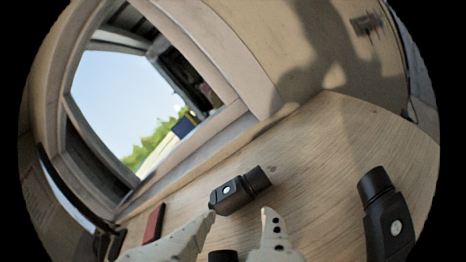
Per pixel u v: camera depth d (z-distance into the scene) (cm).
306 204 8.9
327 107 15.0
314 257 5.1
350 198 6.2
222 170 22.3
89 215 14.4
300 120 17.7
